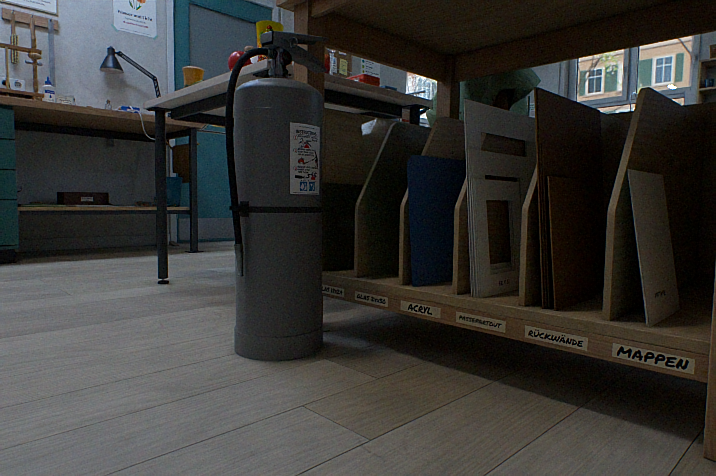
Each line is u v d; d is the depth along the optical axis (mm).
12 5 3030
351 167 1383
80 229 3373
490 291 1003
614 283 801
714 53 5169
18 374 965
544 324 854
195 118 2039
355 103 1679
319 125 1103
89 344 1169
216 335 1261
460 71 1687
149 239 3692
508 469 642
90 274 2249
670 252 892
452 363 1064
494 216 1091
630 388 931
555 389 922
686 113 1052
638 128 837
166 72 3718
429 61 1638
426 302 1039
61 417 778
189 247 3581
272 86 1023
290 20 4475
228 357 1086
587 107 1032
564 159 939
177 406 825
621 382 962
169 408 817
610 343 777
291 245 1059
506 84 1591
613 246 787
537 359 1099
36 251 3186
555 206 877
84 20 3311
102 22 3389
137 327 1330
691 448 704
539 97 876
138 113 2908
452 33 1484
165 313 1499
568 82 6481
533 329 868
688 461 668
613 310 806
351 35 1387
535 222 912
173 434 726
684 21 1215
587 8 1282
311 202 1087
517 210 1096
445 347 1181
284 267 1057
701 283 1197
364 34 1422
